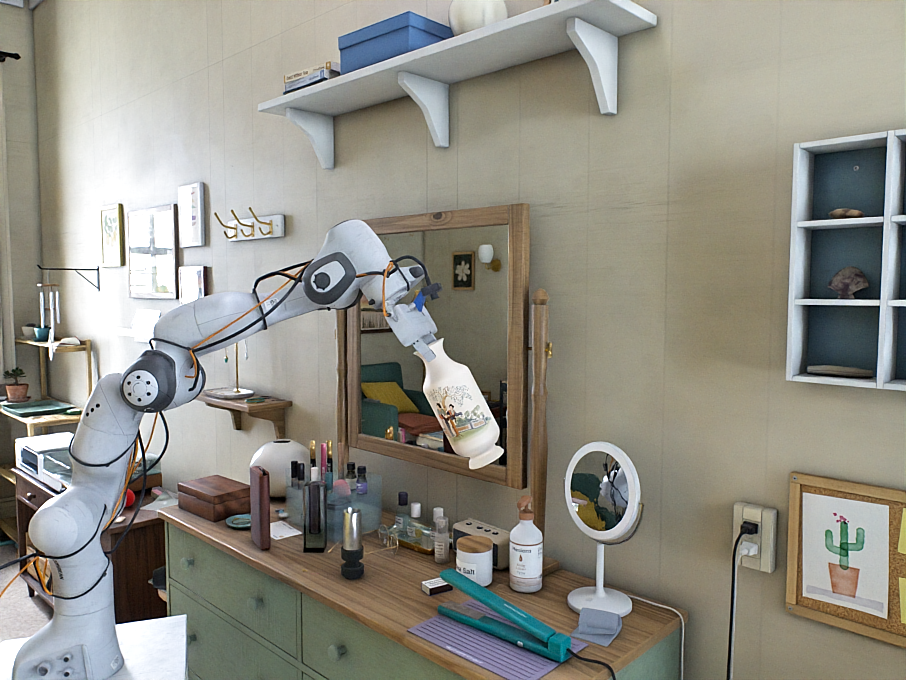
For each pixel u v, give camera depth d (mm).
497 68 1709
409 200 1971
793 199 1189
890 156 1088
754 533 1309
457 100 1826
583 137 1568
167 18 2945
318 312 2299
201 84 2770
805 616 1274
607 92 1476
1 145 3954
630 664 1297
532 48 1566
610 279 1538
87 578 1415
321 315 2289
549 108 1627
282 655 1657
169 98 2969
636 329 1500
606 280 1545
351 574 1562
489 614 1399
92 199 3632
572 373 1619
